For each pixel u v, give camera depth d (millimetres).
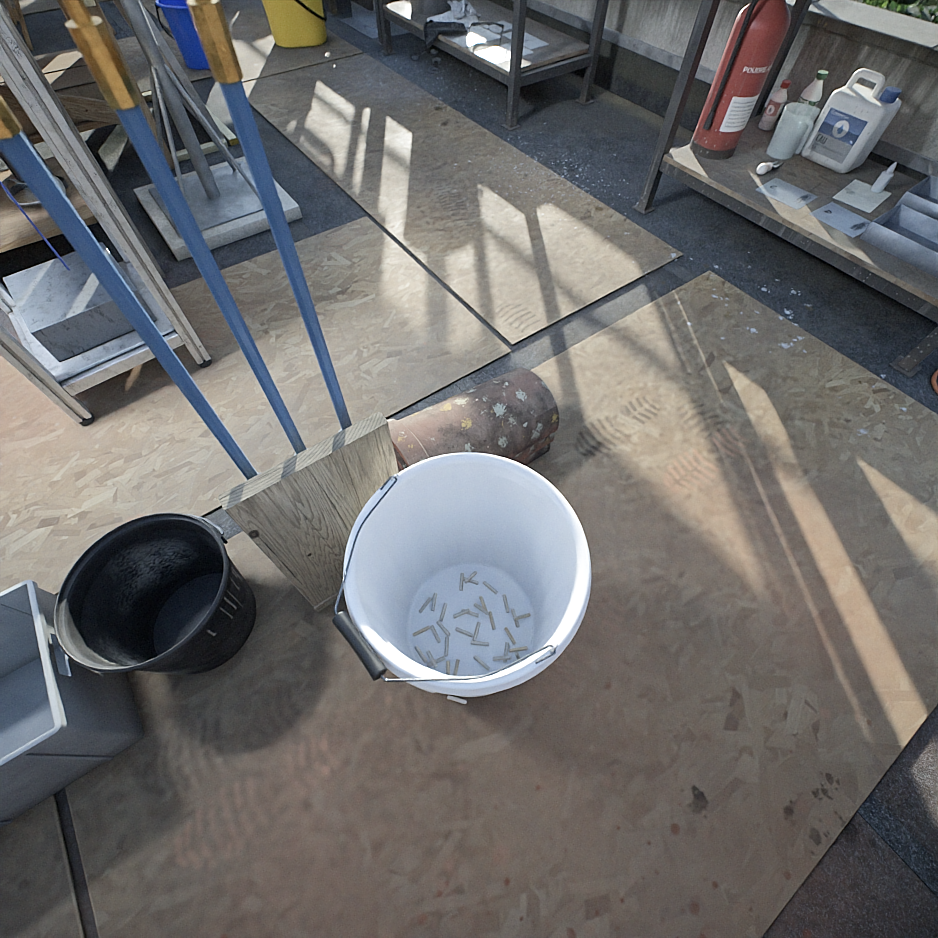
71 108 1770
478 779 892
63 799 879
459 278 1688
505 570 1079
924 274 1382
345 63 2727
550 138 2276
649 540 1154
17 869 818
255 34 2964
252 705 956
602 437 1318
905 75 1670
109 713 859
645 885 812
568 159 2169
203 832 846
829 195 1609
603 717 948
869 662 1008
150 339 474
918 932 790
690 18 2111
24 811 855
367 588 731
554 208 1934
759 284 1697
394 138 2246
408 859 828
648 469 1263
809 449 1302
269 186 441
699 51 1511
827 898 812
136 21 1424
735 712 955
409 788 883
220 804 868
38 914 787
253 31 2992
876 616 1060
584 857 832
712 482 1243
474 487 829
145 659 947
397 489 751
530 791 882
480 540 1002
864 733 937
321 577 951
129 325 1302
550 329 1565
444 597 1066
